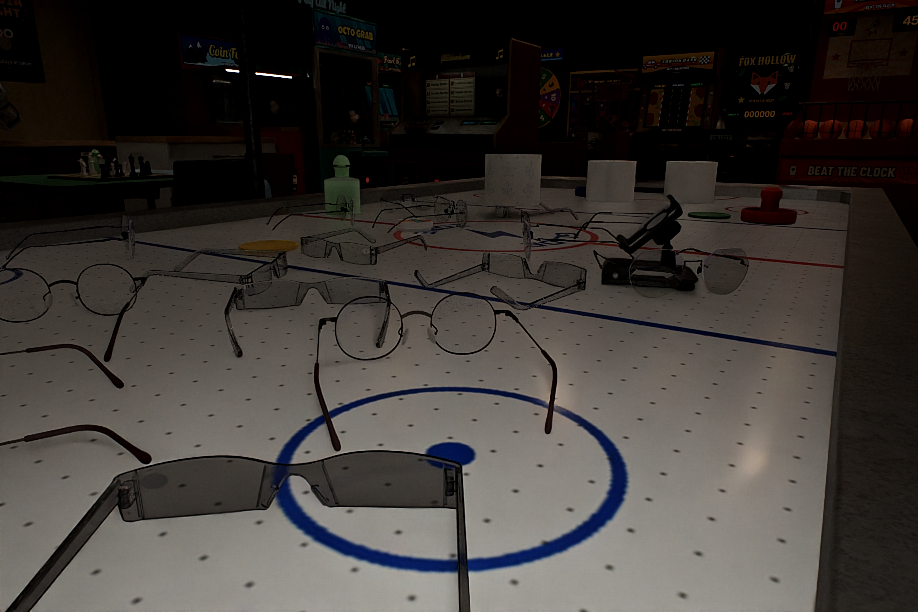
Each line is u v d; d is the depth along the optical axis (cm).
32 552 22.4
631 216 122.9
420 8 757.0
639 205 143.9
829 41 629.1
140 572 21.4
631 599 20.2
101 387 37.3
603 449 30.0
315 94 511.2
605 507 25.3
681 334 47.9
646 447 30.2
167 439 30.9
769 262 76.6
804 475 27.8
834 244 90.2
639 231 64.9
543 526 24.0
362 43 548.3
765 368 40.8
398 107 648.3
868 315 42.7
